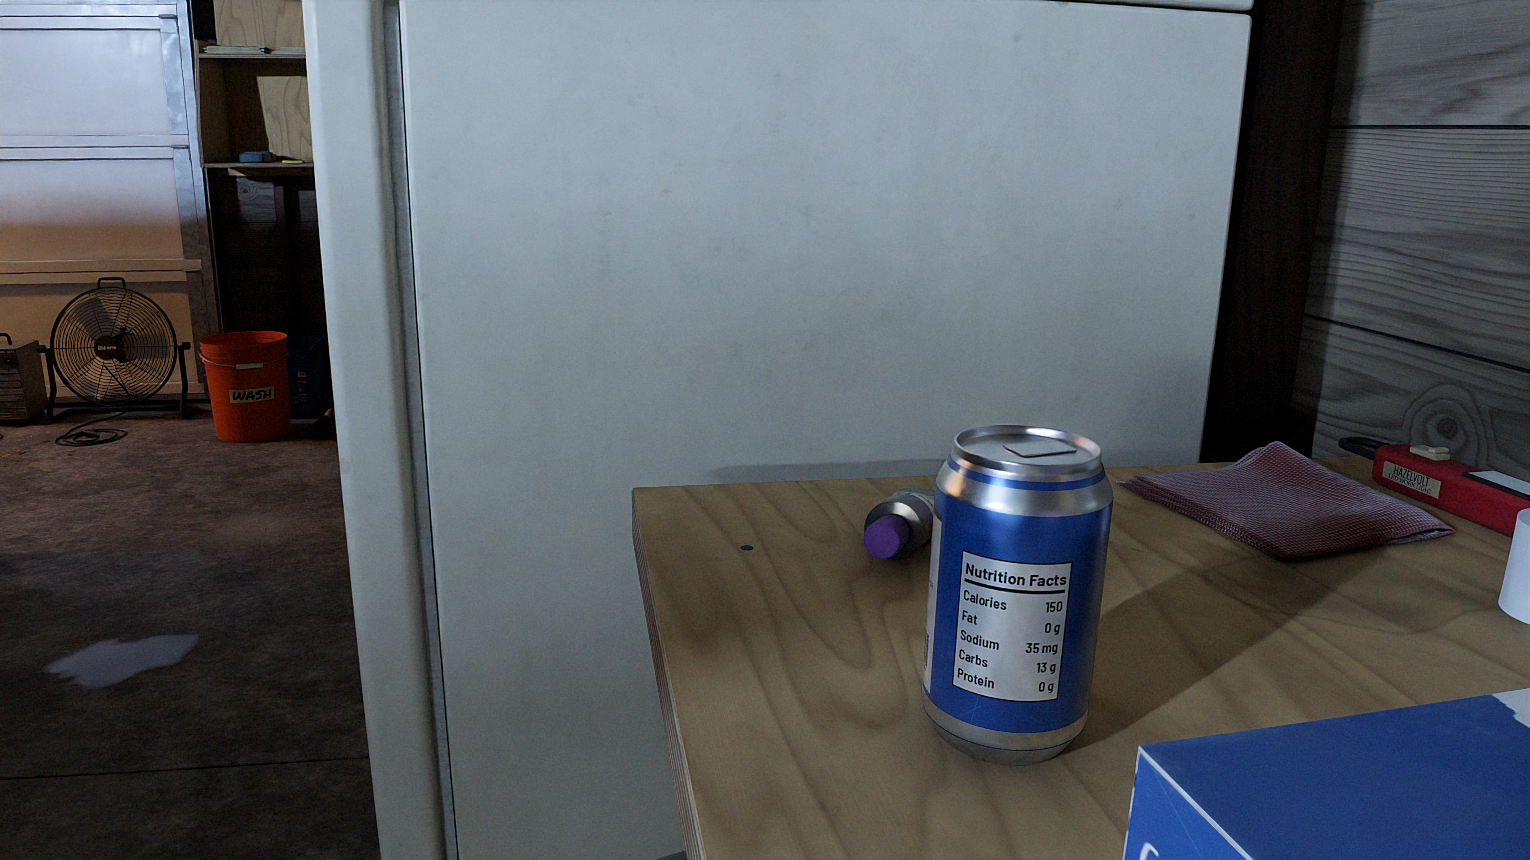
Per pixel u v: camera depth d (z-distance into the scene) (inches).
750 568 22.78
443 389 29.49
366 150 27.47
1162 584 22.26
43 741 73.69
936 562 15.54
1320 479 27.80
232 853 62.86
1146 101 31.12
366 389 29.09
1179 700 17.52
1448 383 34.23
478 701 32.15
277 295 172.75
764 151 29.43
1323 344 40.23
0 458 138.12
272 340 155.40
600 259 29.36
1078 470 14.46
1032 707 15.02
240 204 167.99
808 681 18.01
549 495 30.87
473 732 32.39
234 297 171.53
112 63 155.28
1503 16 31.36
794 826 14.13
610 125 28.47
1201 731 16.57
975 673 15.13
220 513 120.53
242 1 156.70
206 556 108.03
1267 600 21.51
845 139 29.76
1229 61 31.28
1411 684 18.06
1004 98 30.30
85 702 79.16
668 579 22.12
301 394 169.07
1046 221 31.52
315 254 172.22
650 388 30.60
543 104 28.01
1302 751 10.41
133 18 153.20
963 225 31.07
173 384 168.09
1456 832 9.10
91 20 152.15
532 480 30.65
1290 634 19.97
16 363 152.23
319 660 87.10
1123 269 32.40
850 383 31.71
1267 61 38.18
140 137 157.67
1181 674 18.40
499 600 31.43
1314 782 9.88
